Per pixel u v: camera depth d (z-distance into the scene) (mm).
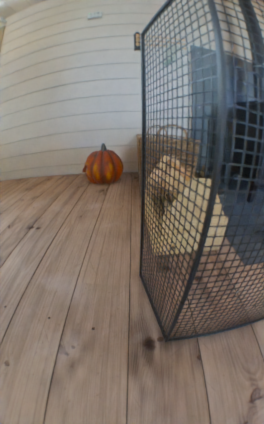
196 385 192
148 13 737
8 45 787
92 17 738
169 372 228
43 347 265
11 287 402
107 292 420
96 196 990
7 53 837
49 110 1185
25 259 515
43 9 615
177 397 175
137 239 626
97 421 130
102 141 1326
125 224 718
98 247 586
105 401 174
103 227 699
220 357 237
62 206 881
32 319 324
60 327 318
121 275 474
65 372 221
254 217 731
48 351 258
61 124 1250
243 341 255
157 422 129
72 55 953
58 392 177
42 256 536
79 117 1228
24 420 89
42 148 1342
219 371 208
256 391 132
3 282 412
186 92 1110
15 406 113
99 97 1151
